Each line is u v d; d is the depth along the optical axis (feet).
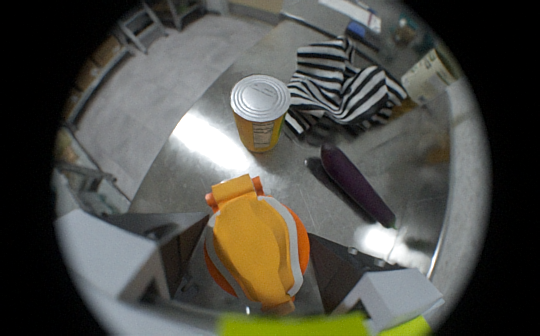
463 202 0.511
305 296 0.742
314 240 0.321
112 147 3.436
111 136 3.478
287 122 0.887
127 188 3.336
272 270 0.266
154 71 3.959
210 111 0.853
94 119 3.475
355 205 0.851
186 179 0.780
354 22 1.158
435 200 0.667
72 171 1.885
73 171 1.910
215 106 0.861
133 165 3.448
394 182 0.907
